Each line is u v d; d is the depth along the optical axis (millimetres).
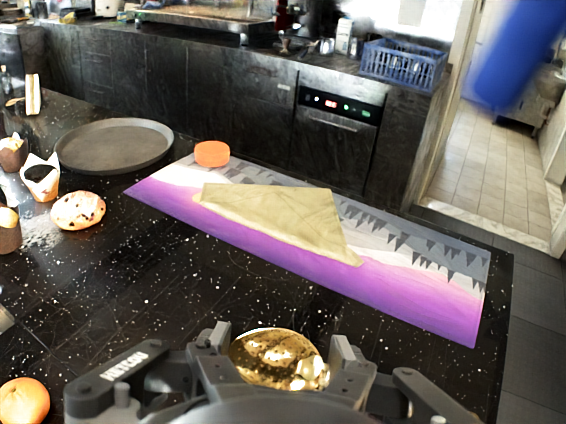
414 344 522
